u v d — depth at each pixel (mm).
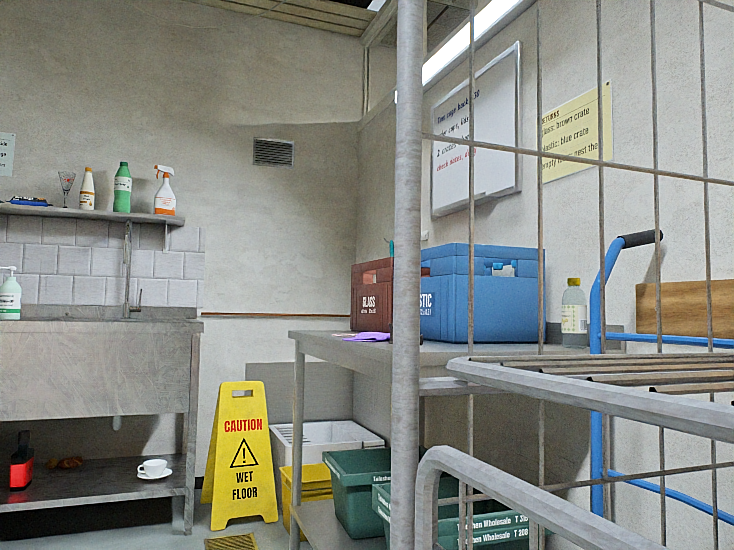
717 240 1104
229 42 3039
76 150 2732
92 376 2145
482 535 1278
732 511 1052
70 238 2691
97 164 2762
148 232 2820
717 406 228
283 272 3065
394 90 2748
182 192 2900
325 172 3190
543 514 274
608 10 1411
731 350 1067
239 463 2423
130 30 2858
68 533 2248
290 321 3061
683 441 1156
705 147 597
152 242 2824
